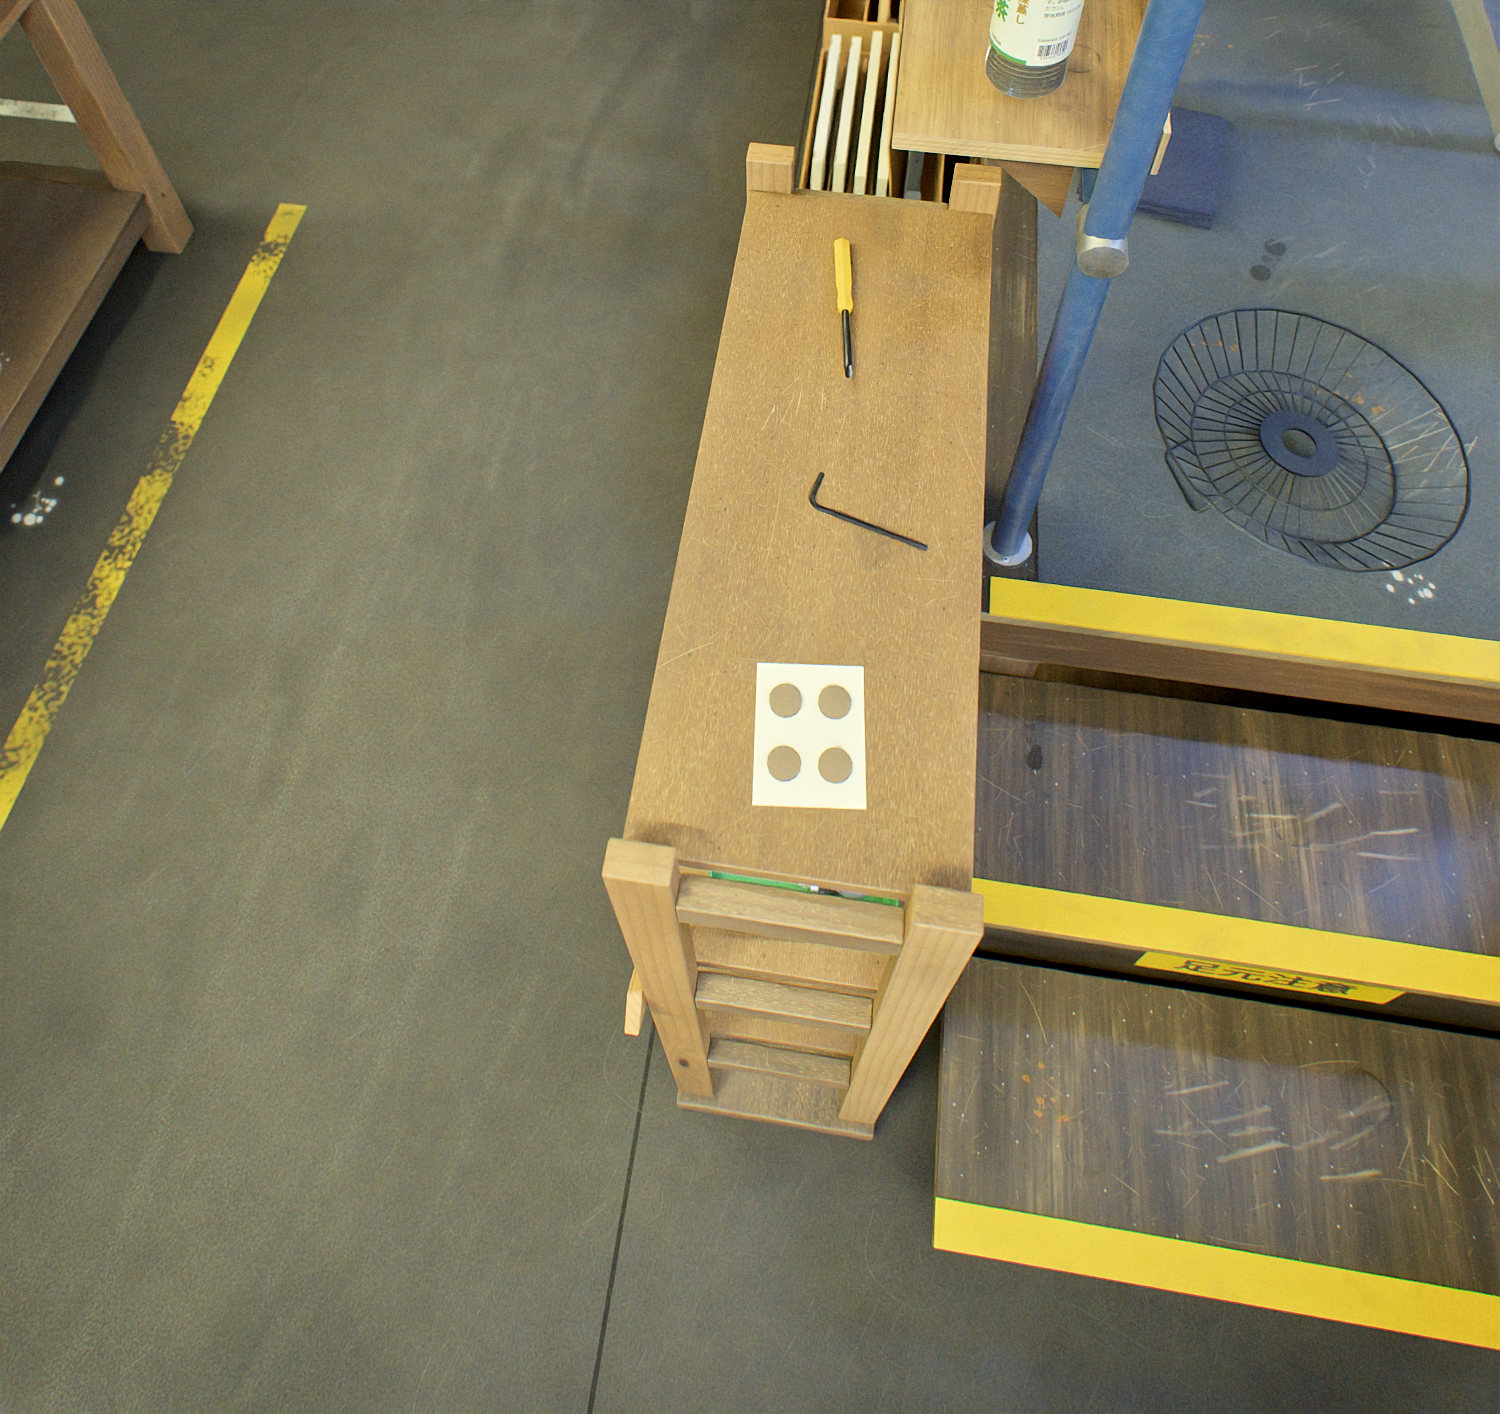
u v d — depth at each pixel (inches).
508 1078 57.06
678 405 79.78
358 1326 51.66
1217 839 52.04
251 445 78.17
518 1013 58.68
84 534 74.41
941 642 33.30
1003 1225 48.77
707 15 103.79
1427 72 72.53
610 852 28.81
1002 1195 49.43
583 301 85.10
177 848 63.35
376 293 85.67
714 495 36.10
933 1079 56.91
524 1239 53.41
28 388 73.64
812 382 38.53
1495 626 51.52
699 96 97.69
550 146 94.38
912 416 37.73
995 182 41.89
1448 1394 50.10
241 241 88.70
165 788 65.20
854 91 85.71
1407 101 71.03
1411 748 54.31
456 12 104.28
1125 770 53.82
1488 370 59.47
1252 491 55.52
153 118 96.61
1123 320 61.49
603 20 103.49
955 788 30.95
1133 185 35.95
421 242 88.51
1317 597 52.37
